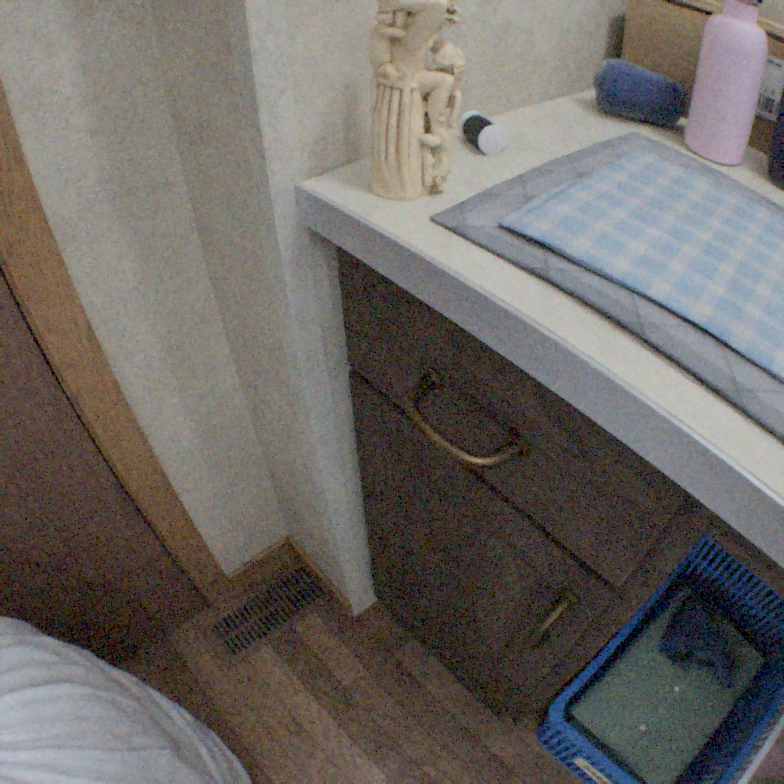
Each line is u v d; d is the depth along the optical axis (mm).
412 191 406
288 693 979
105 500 752
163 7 408
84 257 544
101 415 656
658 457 282
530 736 900
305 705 962
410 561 751
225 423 839
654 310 308
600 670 974
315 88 397
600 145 474
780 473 236
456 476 512
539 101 575
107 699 514
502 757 876
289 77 375
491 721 928
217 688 982
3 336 520
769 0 519
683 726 767
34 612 758
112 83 454
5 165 415
